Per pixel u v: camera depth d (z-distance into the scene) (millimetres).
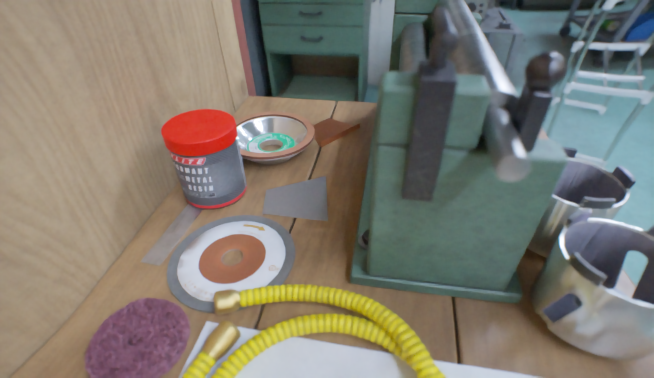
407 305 317
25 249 274
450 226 269
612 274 302
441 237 278
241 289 331
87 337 298
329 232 387
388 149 234
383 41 2533
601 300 236
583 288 242
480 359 278
